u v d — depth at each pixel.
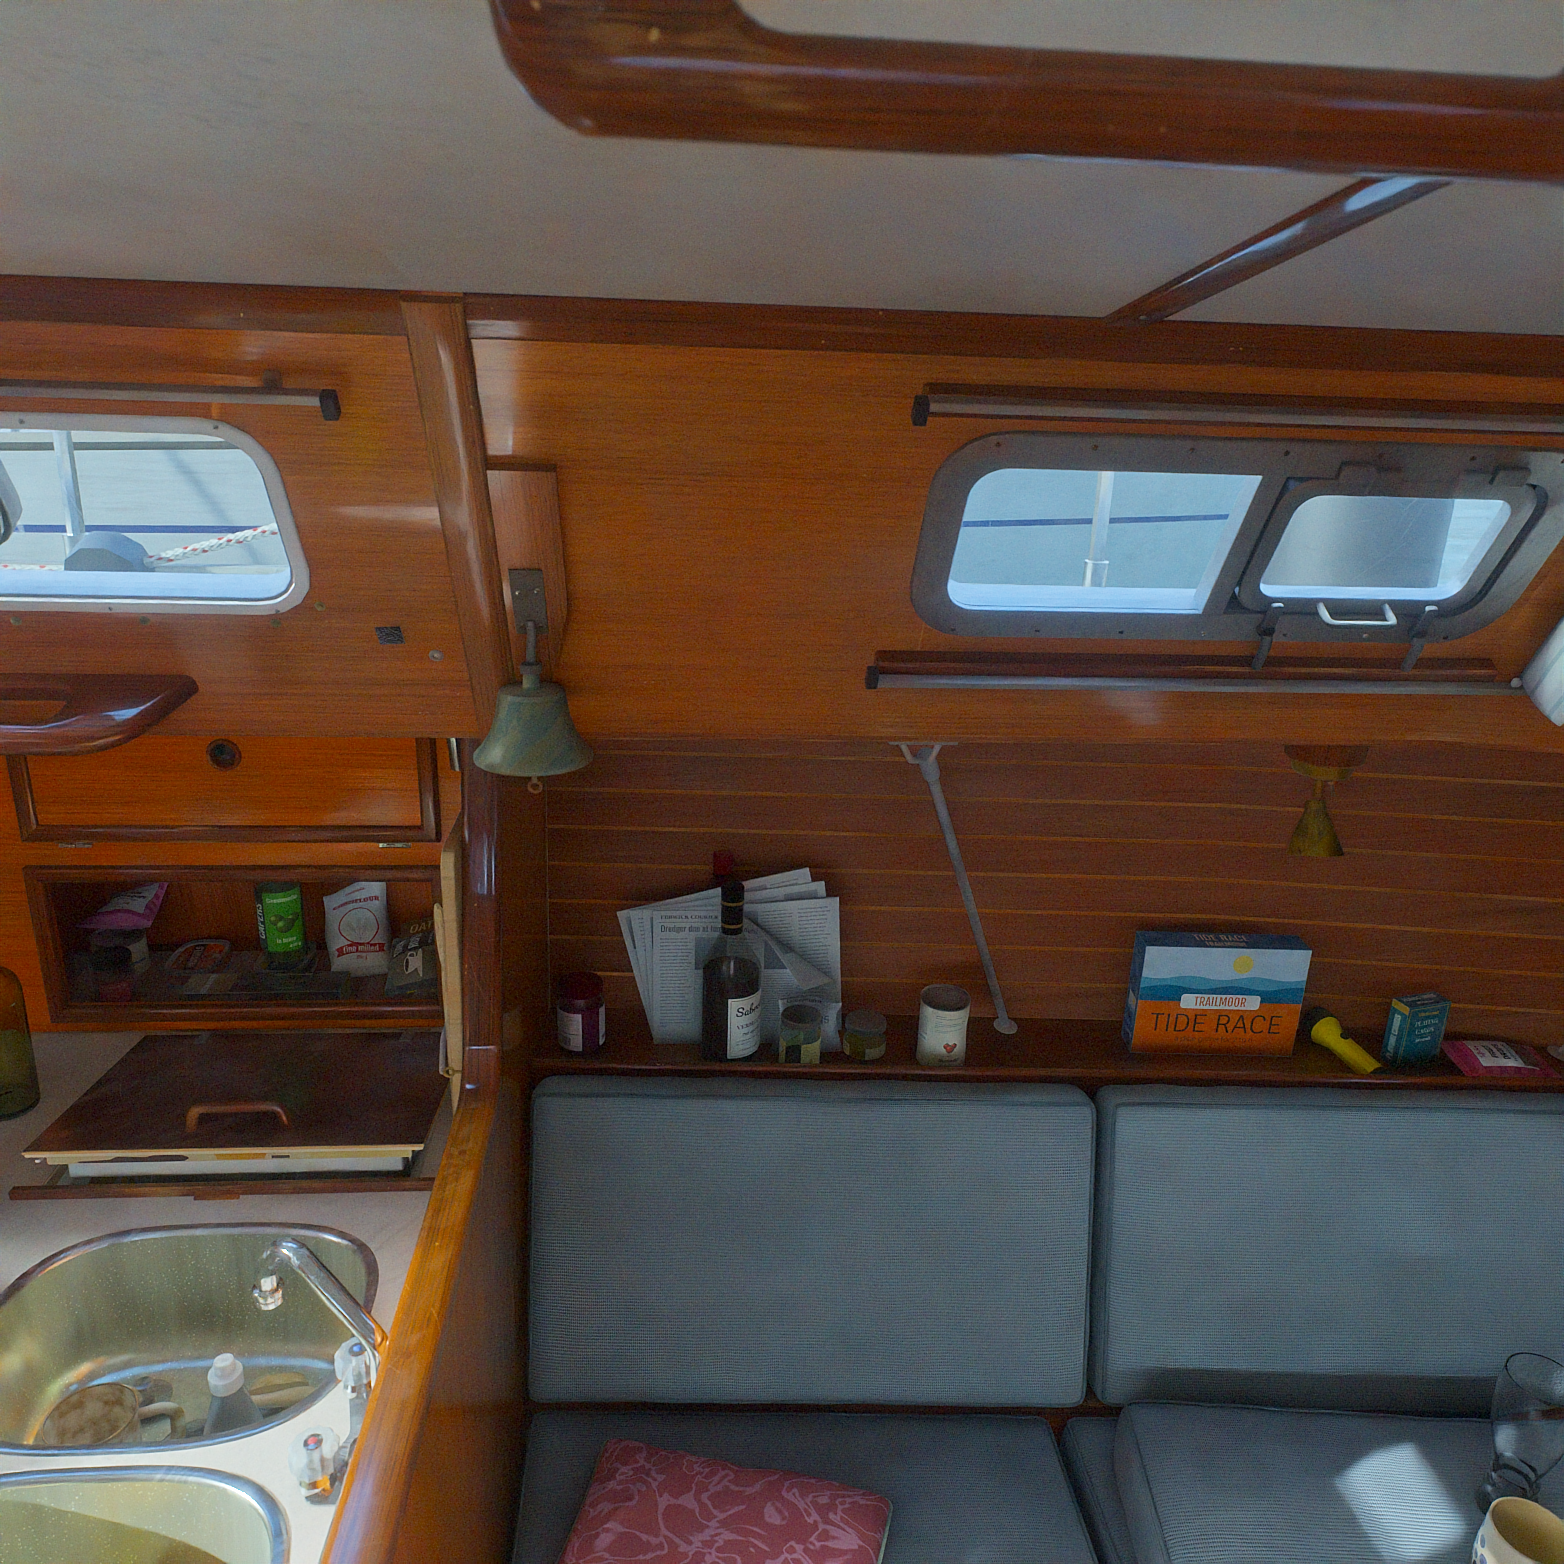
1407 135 0.356
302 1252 1.071
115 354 0.957
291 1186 1.371
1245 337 0.989
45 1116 1.498
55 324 0.935
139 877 1.602
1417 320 0.958
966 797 1.929
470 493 1.061
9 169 0.636
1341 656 1.293
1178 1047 1.909
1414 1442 1.515
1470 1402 1.692
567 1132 1.642
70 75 0.496
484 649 1.206
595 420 1.024
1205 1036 1.903
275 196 0.676
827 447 1.057
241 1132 1.402
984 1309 1.663
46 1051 1.635
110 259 0.845
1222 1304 1.671
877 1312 1.656
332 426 1.016
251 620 1.177
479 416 1.010
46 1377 1.261
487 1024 1.355
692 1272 1.653
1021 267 0.807
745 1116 1.650
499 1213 1.439
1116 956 1.986
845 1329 1.659
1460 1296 1.686
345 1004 1.696
